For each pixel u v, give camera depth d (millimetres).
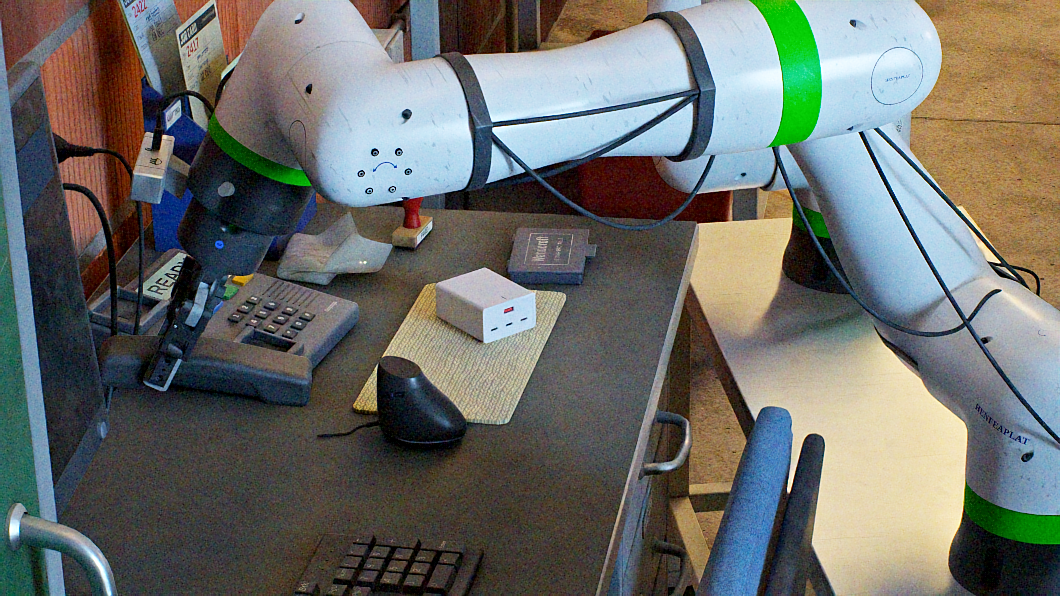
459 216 2632
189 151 2498
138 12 2491
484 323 2316
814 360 2674
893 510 2364
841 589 2231
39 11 2359
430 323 2371
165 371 2004
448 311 2360
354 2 3648
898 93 1925
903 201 2207
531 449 2136
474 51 4629
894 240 2218
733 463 3671
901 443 2492
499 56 1848
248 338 2264
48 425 1838
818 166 2186
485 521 2020
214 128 1930
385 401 2131
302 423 2189
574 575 1938
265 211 1934
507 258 2525
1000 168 4769
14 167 1032
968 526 2224
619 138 1866
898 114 1947
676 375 3089
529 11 4845
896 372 2643
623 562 2329
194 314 1949
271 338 2268
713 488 3182
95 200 2050
